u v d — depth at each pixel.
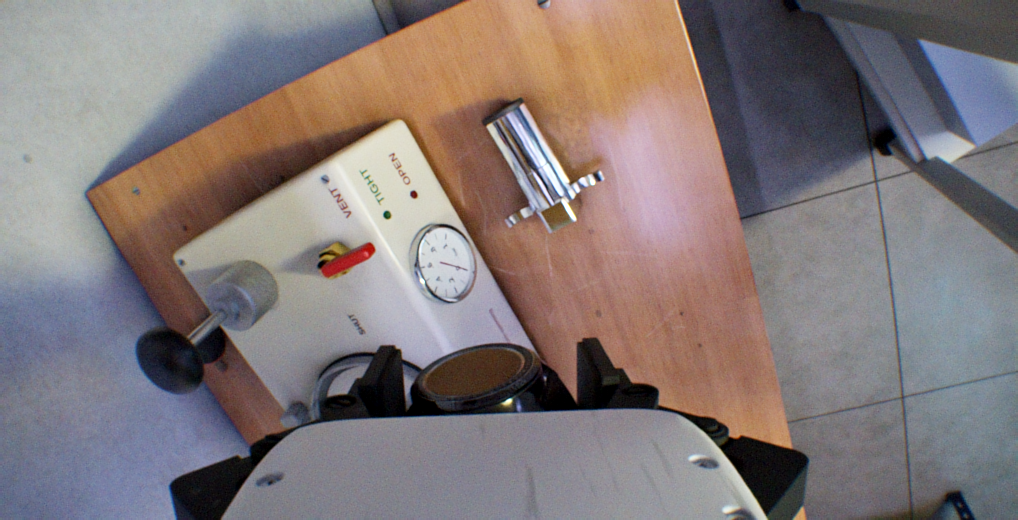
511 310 0.441
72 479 0.423
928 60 0.793
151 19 0.612
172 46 0.635
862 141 1.155
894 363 1.362
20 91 0.456
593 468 0.106
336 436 0.125
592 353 0.190
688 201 0.389
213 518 0.119
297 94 0.408
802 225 1.260
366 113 0.405
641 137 0.377
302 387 0.430
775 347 1.406
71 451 0.429
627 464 0.107
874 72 0.912
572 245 0.420
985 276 1.221
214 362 0.504
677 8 0.338
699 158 0.375
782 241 1.286
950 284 1.246
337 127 0.414
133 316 0.515
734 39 1.121
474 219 0.426
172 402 0.531
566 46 0.360
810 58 1.106
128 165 0.548
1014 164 1.105
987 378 1.329
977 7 0.452
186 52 0.654
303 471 0.109
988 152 1.107
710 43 1.134
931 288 1.260
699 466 0.110
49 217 0.459
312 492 0.100
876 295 1.295
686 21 1.125
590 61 0.362
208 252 0.391
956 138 0.916
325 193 0.353
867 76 0.917
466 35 0.369
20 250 0.430
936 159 0.927
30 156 0.454
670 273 0.415
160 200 0.473
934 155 0.937
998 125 0.805
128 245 0.503
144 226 0.489
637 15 0.344
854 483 1.546
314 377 0.423
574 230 0.415
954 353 1.318
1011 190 1.129
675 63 0.352
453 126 0.398
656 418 0.132
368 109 0.403
